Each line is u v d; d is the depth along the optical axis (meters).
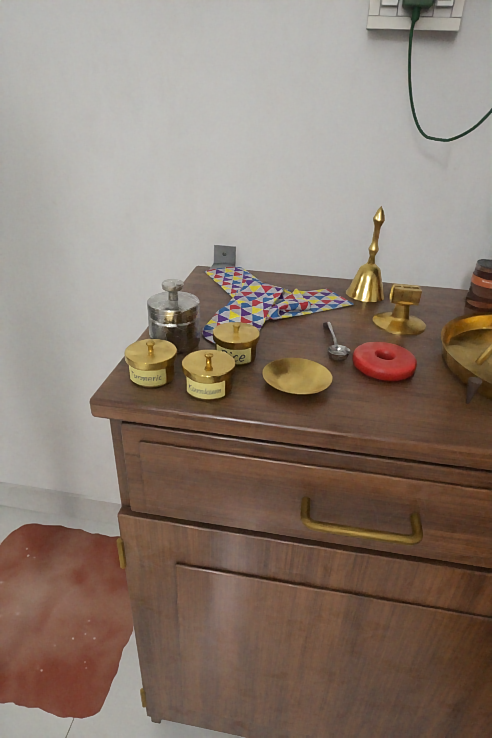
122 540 0.577
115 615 1.040
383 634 0.578
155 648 0.696
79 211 0.842
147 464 0.500
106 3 0.677
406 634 0.570
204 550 0.561
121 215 0.833
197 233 0.826
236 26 0.665
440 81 0.657
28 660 0.952
